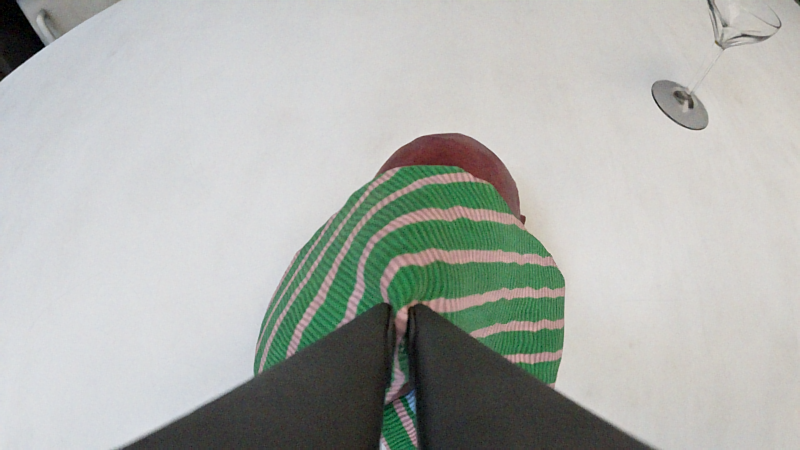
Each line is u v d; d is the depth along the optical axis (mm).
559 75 286
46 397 166
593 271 207
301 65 294
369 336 73
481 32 313
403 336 93
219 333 193
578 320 194
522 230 159
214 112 272
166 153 254
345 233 134
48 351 181
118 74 309
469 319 127
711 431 157
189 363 184
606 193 232
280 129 261
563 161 244
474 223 132
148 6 376
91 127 275
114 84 302
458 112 265
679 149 251
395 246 109
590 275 206
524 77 284
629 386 175
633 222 222
